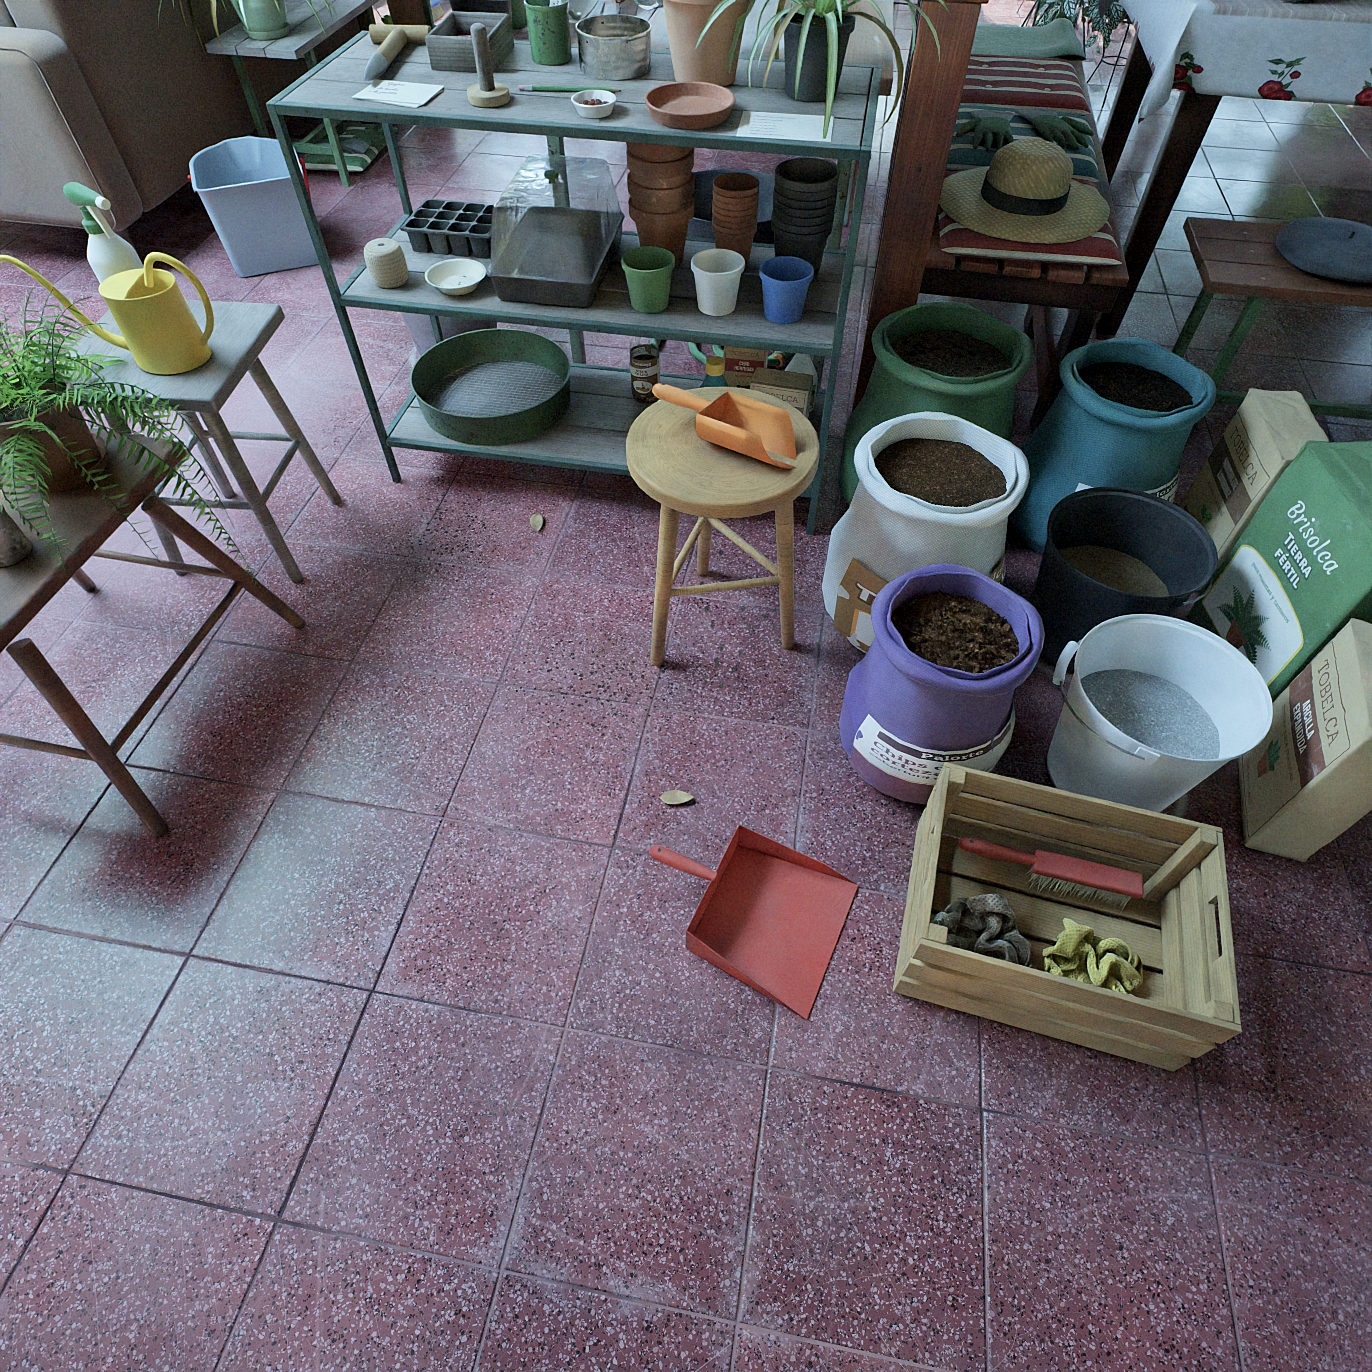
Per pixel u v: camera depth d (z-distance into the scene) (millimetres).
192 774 1535
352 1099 1207
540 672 1683
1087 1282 1081
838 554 1613
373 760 1555
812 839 1462
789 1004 1288
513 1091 1215
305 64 3181
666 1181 1147
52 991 1297
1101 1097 1214
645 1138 1178
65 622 1757
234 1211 1125
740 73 1519
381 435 1930
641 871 1423
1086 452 1678
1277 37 1838
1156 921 1362
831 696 1650
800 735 1594
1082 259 1765
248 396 2248
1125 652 1468
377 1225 1114
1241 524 1677
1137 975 1280
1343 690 1282
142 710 1415
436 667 1689
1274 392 1681
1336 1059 1247
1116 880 1327
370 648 1719
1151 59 2050
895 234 1766
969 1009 1254
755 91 1465
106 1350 1034
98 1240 1103
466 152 3227
